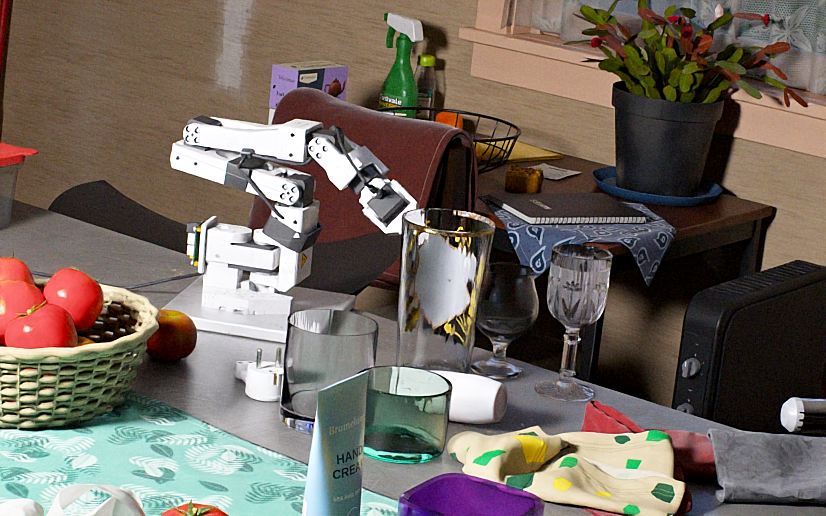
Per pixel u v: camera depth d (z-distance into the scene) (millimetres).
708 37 3518
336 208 3380
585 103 3991
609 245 3332
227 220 4601
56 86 4883
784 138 3723
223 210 4605
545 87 4025
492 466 1731
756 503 1765
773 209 3773
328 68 3757
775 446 1859
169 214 4709
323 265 2870
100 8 4759
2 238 2352
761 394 3481
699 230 3547
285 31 4426
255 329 2078
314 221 2137
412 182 3304
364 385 1462
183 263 2328
